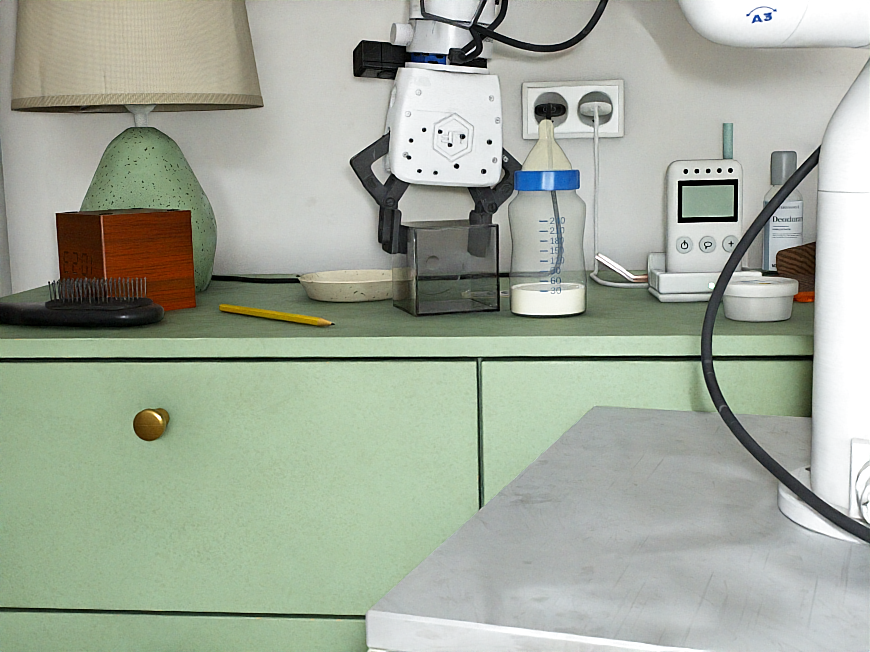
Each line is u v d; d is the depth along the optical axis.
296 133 1.403
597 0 1.343
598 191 1.374
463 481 0.940
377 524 0.953
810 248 1.224
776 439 0.728
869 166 0.529
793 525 0.567
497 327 0.961
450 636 0.463
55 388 0.967
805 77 1.330
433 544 0.951
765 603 0.473
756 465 0.672
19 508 0.986
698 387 0.908
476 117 1.055
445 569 0.519
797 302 1.065
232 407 0.952
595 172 1.296
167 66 1.129
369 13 1.373
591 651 0.444
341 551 0.960
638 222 1.374
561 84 1.351
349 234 1.414
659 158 1.361
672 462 0.682
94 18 1.116
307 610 0.971
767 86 1.336
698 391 0.909
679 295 1.082
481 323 0.985
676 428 0.762
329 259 1.421
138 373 0.957
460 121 1.050
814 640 0.437
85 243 1.081
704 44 1.337
